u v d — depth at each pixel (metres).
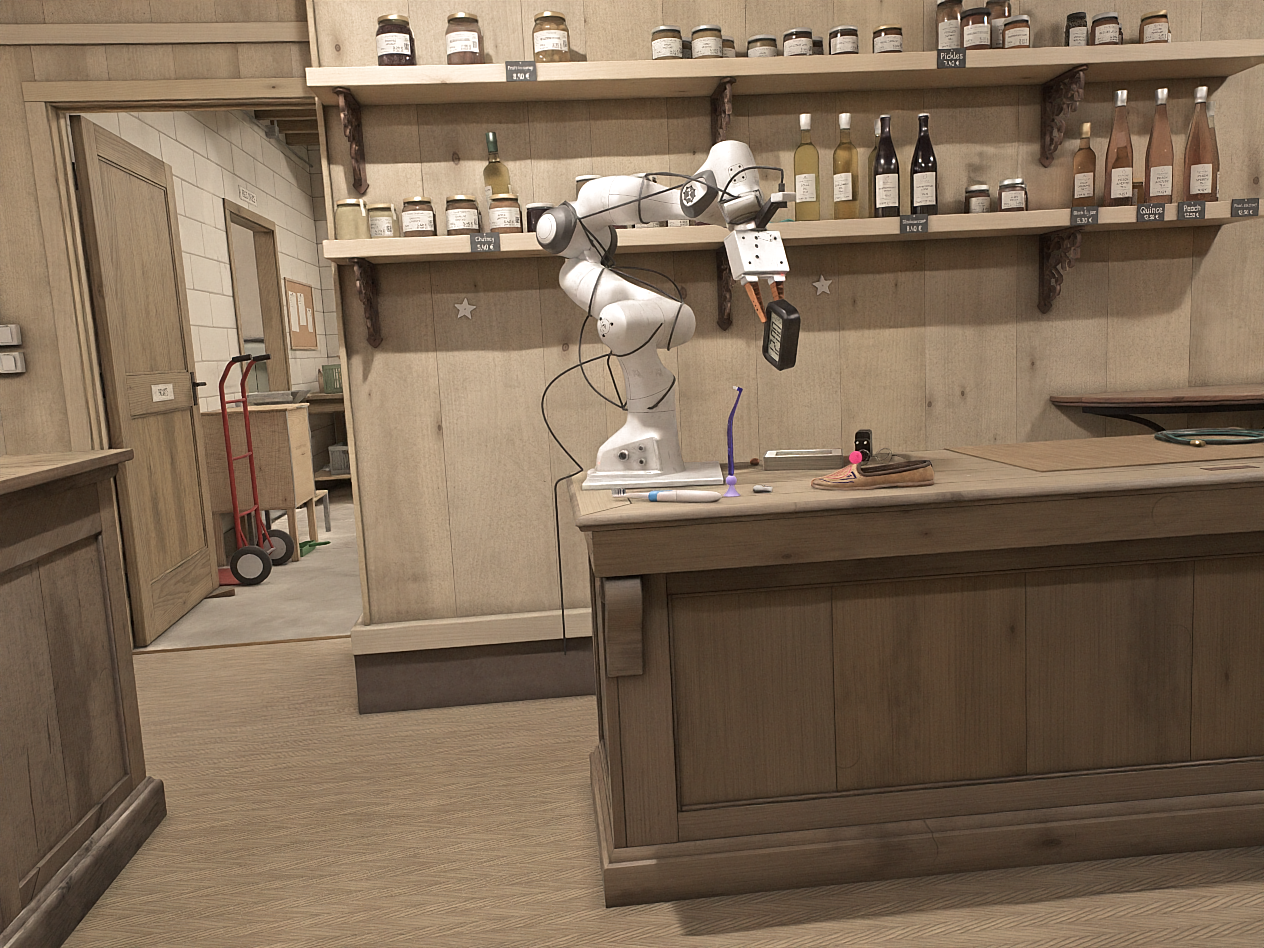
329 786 2.536
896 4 2.941
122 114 4.602
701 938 1.811
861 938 1.789
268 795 2.505
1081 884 1.929
